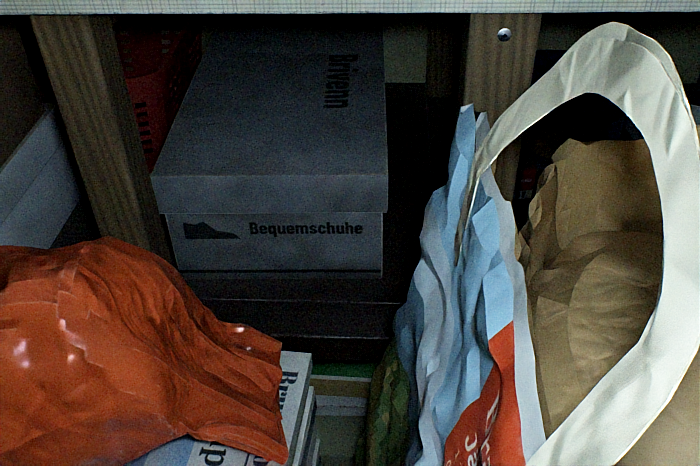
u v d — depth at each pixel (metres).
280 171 0.535
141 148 0.488
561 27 0.882
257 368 0.398
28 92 0.607
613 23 0.205
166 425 0.324
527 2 0.359
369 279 0.603
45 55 0.413
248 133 0.583
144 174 0.495
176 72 0.727
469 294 0.264
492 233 0.251
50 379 0.295
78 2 0.374
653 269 0.304
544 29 0.885
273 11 0.371
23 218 0.602
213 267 0.600
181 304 0.363
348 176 0.530
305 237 0.576
